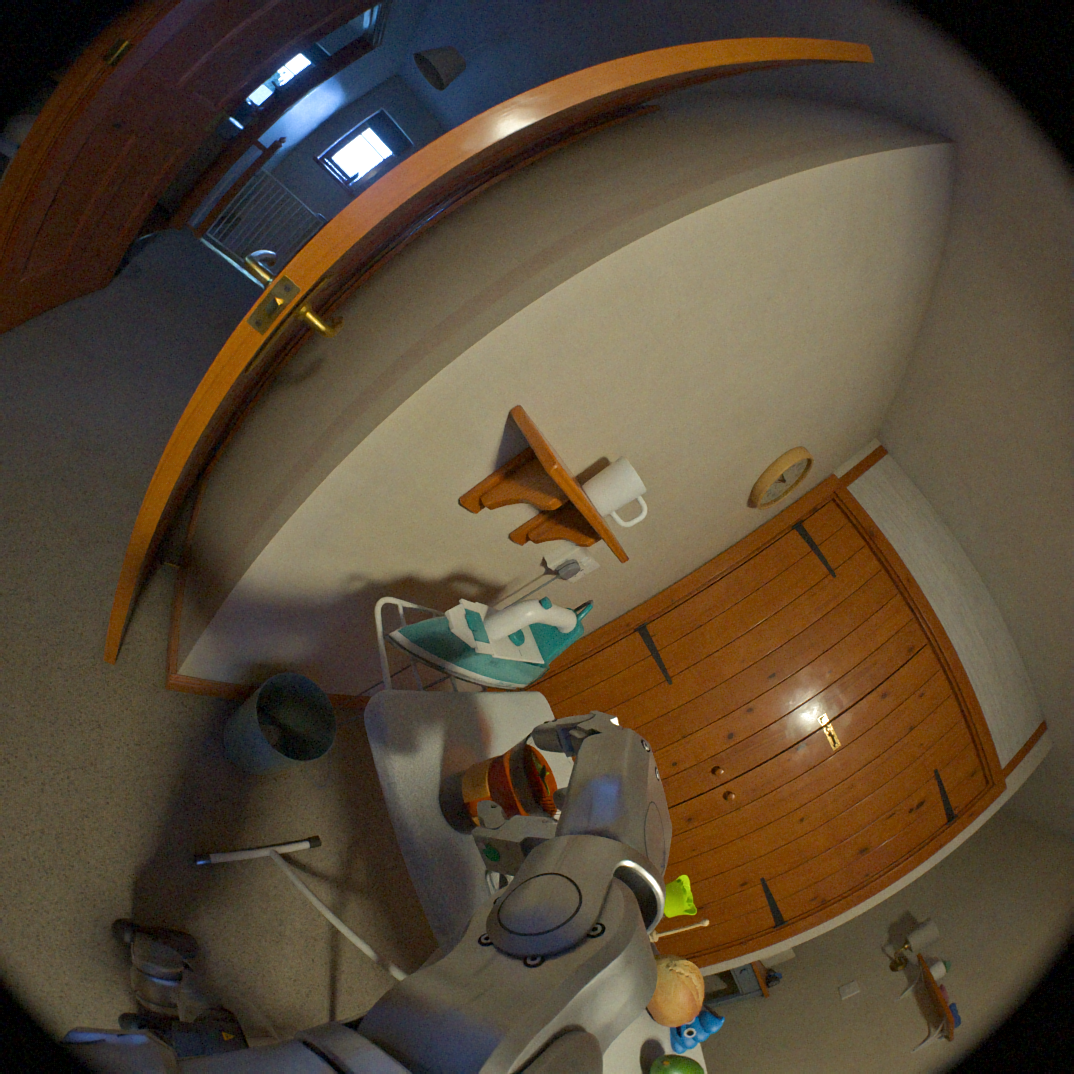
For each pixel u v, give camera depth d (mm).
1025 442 347
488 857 150
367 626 794
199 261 1445
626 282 357
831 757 882
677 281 368
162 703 616
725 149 312
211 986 135
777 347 515
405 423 425
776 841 864
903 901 623
